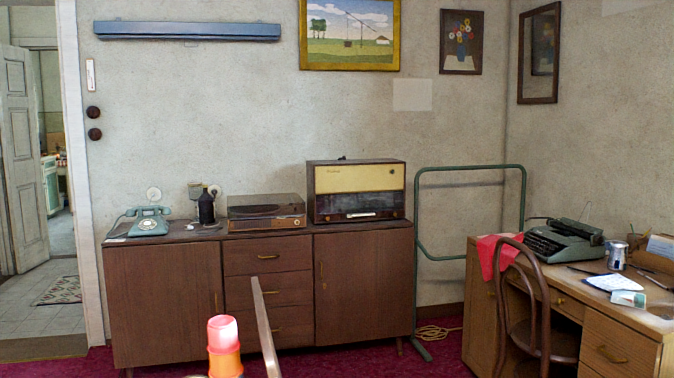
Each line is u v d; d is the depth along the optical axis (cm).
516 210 296.9
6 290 361.2
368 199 250.6
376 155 286.3
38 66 713.5
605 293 157.0
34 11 408.3
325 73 271.2
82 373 239.1
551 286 175.9
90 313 259.2
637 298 151.3
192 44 251.6
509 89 297.9
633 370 135.5
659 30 188.1
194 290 225.0
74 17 234.5
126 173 253.7
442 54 285.0
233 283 229.1
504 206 310.1
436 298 311.8
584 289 161.2
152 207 234.5
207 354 231.5
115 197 254.3
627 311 141.9
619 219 215.2
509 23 293.5
